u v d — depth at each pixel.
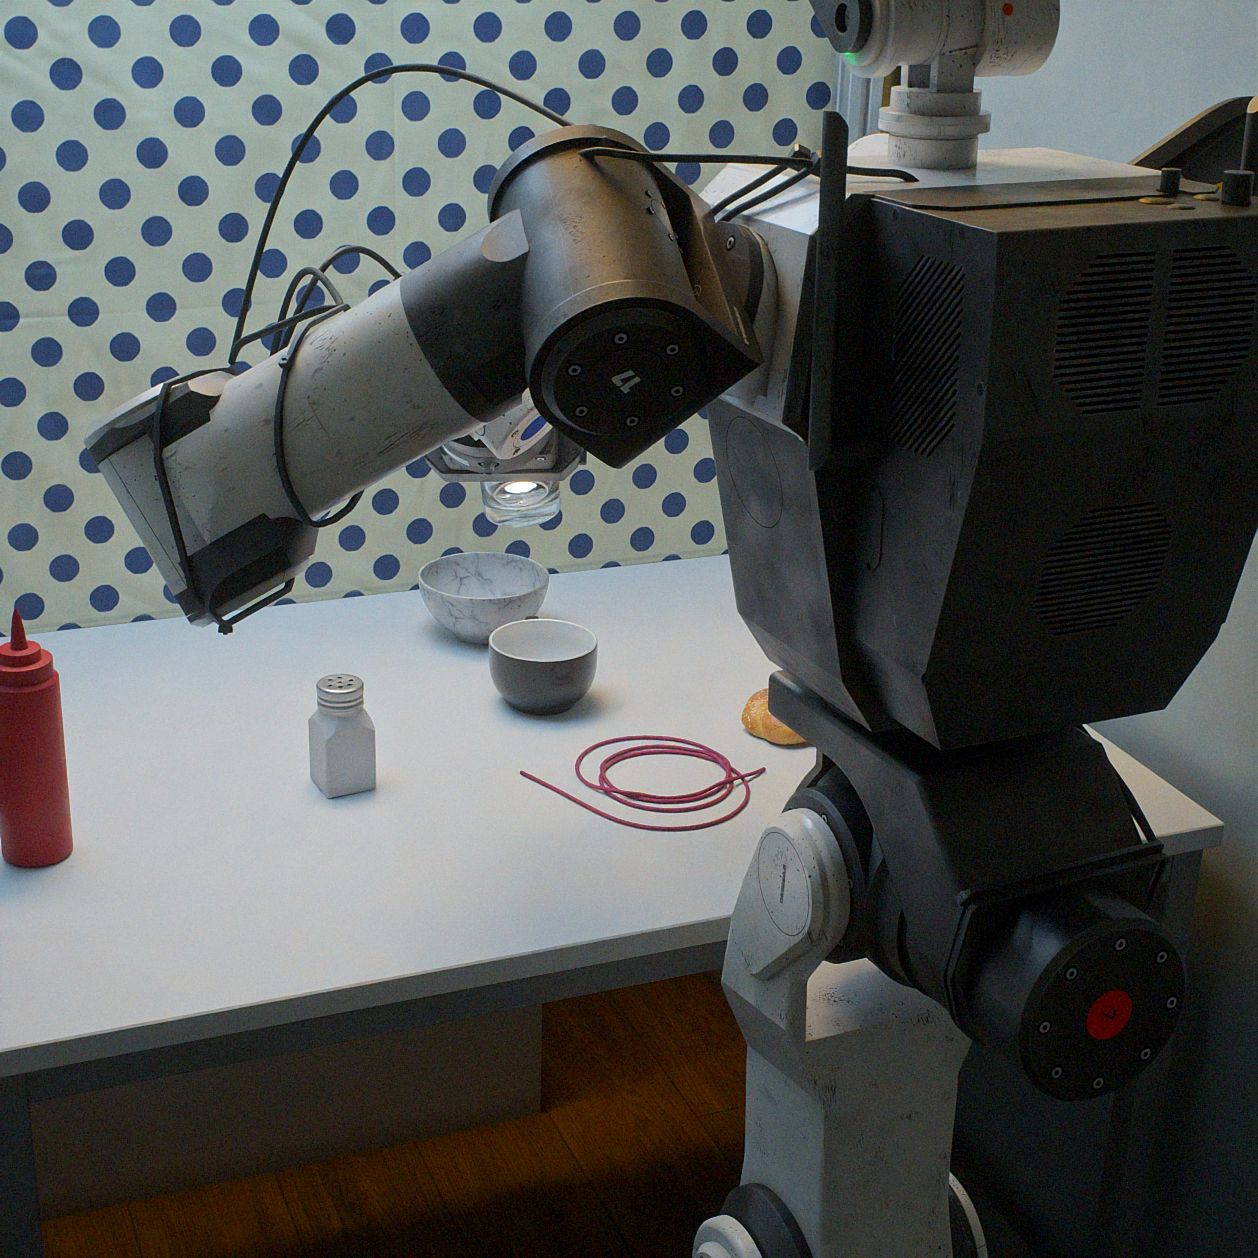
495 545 2.189
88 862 1.609
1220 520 1.078
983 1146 2.256
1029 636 1.068
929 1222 1.391
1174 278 0.991
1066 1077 1.113
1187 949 1.859
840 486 1.086
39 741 1.558
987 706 1.086
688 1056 2.774
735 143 2.122
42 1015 1.410
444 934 1.526
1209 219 0.990
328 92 1.943
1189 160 1.214
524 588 2.088
